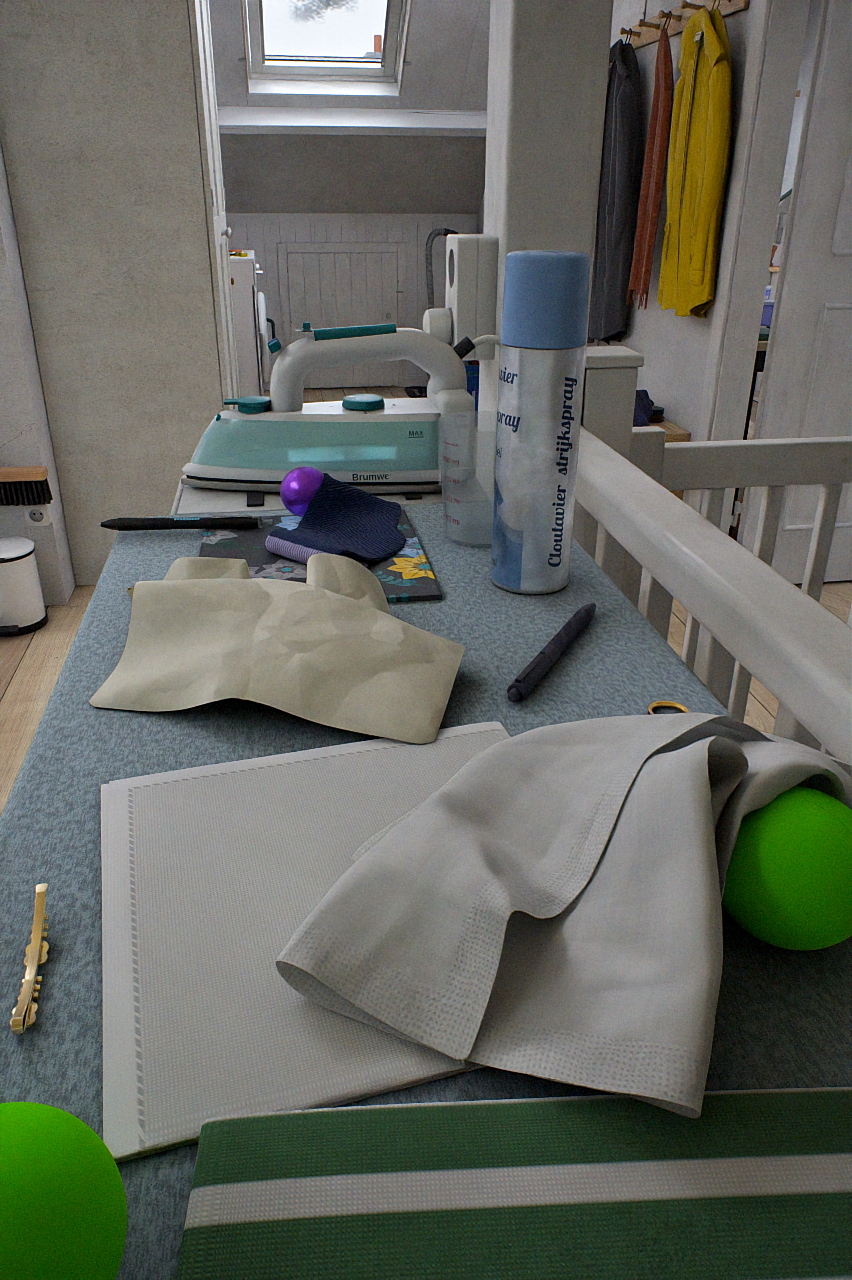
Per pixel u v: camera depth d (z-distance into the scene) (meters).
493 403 1.044
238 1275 0.239
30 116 2.442
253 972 0.337
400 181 5.302
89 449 2.826
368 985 0.318
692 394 2.901
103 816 0.421
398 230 5.614
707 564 0.633
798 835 0.328
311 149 5.000
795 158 5.618
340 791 0.438
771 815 0.336
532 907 0.336
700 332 2.820
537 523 0.636
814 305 2.637
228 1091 0.293
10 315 2.500
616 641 0.593
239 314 4.564
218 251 2.935
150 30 2.402
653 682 0.544
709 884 0.310
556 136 0.924
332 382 5.922
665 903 0.320
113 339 2.704
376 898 0.338
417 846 0.350
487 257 0.979
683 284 2.744
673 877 0.321
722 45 2.452
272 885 0.379
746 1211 0.255
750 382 2.733
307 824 0.415
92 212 2.558
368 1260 0.242
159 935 0.353
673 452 1.123
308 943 0.325
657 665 0.564
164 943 0.349
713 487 1.151
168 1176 0.272
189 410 2.822
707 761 0.367
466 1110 0.280
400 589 0.658
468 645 0.587
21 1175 0.211
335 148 5.010
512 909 0.312
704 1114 0.279
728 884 0.341
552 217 0.956
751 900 0.333
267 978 0.334
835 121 2.435
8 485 2.614
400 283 5.731
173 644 0.540
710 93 2.467
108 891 0.375
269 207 5.409
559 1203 0.256
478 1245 0.246
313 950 0.323
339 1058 0.304
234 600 0.545
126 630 0.605
